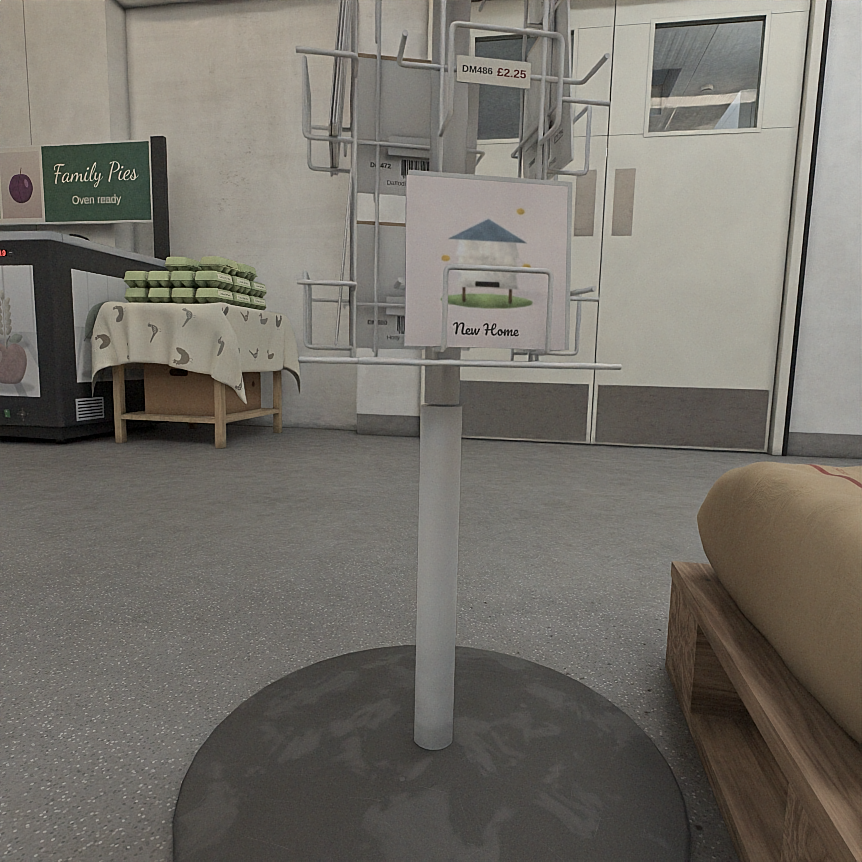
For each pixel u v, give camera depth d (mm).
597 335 2838
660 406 2821
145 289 2543
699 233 2701
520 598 1023
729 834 520
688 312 2749
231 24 3144
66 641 835
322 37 3062
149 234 3378
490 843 477
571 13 2693
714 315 2730
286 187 3193
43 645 823
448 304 442
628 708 706
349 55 414
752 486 594
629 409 2849
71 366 2488
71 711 674
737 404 2755
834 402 2667
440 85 432
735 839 504
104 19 3107
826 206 2581
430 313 440
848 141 2537
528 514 1580
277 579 1083
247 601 984
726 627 591
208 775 557
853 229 2572
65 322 2447
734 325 2719
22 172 3182
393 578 1102
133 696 706
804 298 2640
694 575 734
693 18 2600
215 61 3184
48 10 3161
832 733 424
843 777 379
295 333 3282
